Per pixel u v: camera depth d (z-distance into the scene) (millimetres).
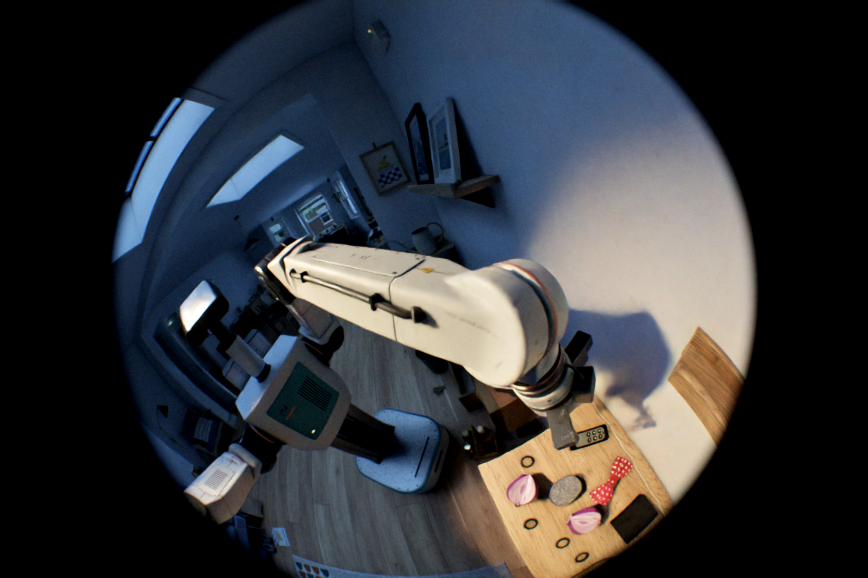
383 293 149
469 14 94
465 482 811
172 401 817
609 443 257
